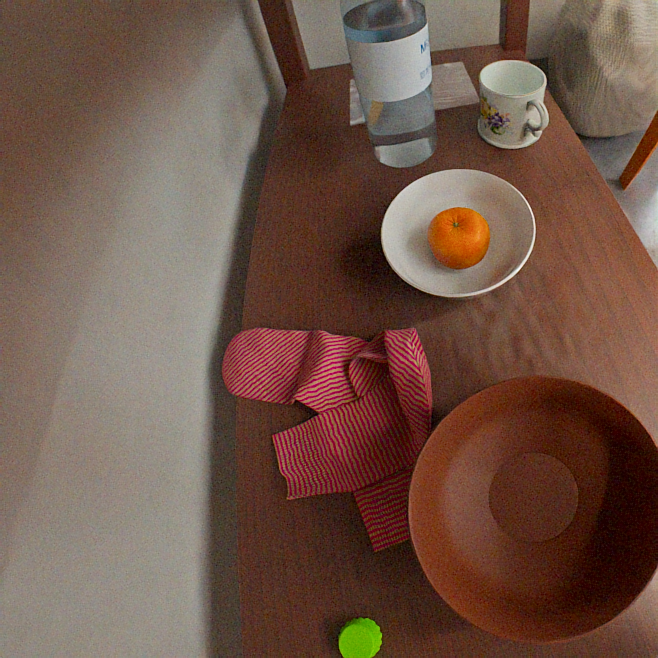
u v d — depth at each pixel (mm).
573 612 142
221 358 318
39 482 94
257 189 524
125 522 131
